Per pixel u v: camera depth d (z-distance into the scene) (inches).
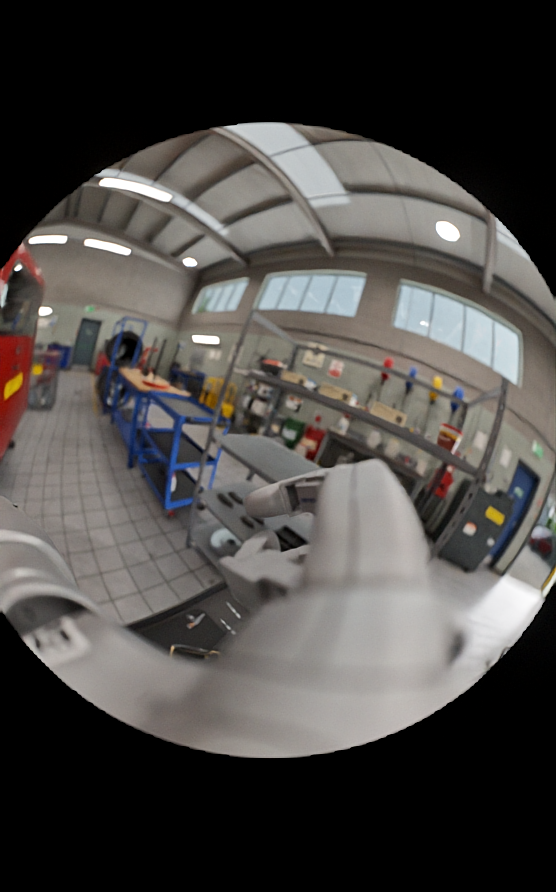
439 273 77.70
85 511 40.06
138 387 61.55
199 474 43.18
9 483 21.42
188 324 274.47
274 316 175.30
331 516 2.28
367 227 84.65
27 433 44.55
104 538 36.85
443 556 72.21
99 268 130.58
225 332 217.64
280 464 39.10
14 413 25.26
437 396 90.14
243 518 41.17
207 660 6.88
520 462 55.00
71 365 179.33
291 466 40.18
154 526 50.95
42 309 88.21
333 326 141.29
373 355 124.65
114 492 54.53
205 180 53.02
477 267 43.38
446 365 92.53
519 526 46.71
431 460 102.71
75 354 178.25
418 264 87.10
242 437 47.42
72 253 73.49
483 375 74.38
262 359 164.98
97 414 101.75
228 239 160.02
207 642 8.37
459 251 45.61
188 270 239.92
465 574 57.81
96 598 20.90
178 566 41.88
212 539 49.03
